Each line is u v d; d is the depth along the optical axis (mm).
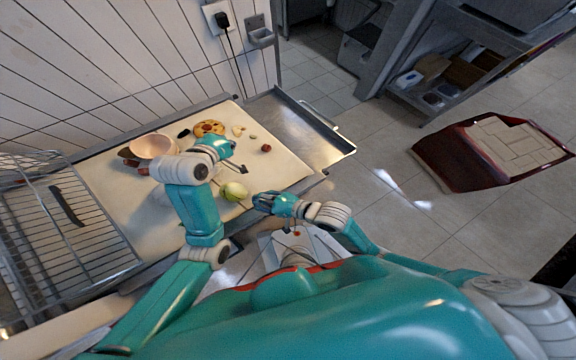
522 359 181
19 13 379
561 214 1512
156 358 182
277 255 1107
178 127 652
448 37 1608
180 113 665
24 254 499
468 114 1838
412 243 1390
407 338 166
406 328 170
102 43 483
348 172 1572
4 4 362
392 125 1757
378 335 168
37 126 563
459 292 203
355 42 1674
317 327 180
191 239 406
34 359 312
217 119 670
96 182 573
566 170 1657
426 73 1619
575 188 1599
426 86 1680
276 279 287
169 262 498
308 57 2033
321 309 204
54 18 408
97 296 503
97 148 606
